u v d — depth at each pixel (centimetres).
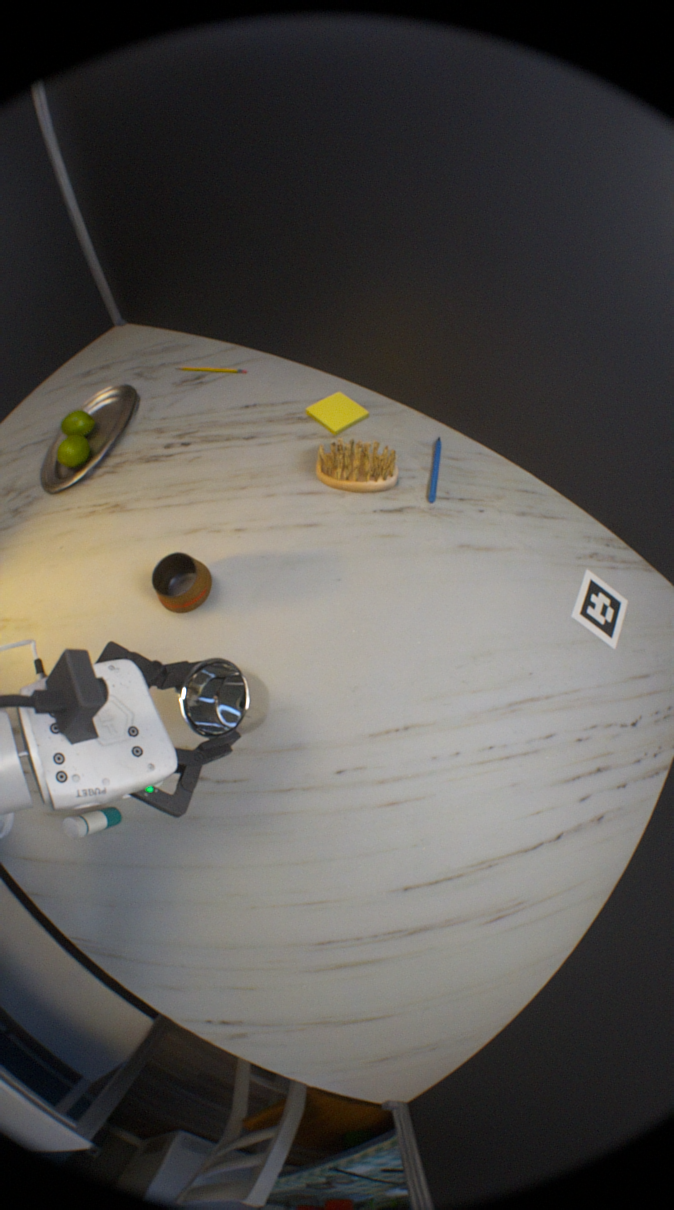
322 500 51.8
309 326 52.5
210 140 19.7
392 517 50.8
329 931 34.6
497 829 38.0
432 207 24.0
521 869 36.1
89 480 54.7
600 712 41.8
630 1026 12.0
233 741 30.6
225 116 14.9
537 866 36.0
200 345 66.2
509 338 35.9
